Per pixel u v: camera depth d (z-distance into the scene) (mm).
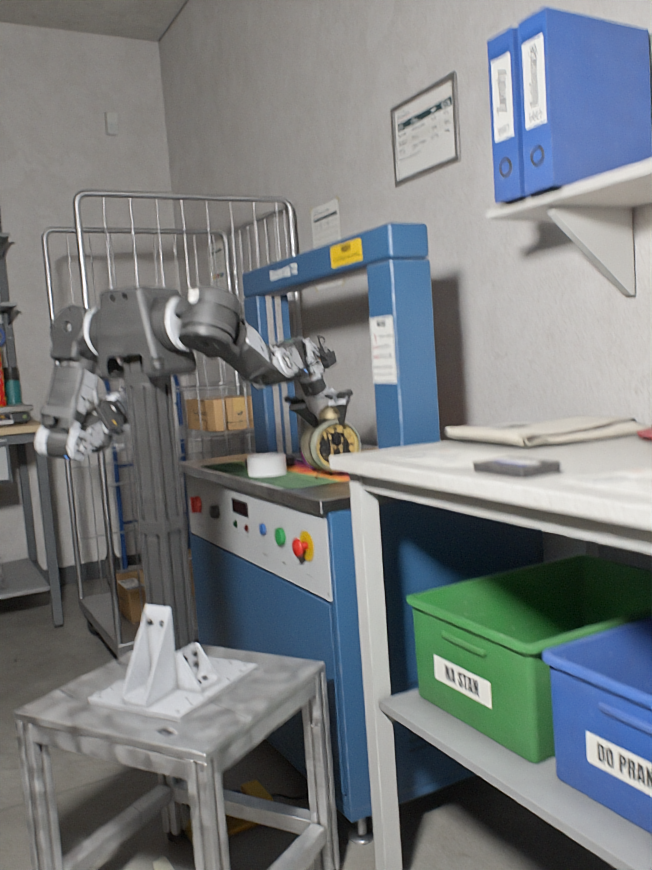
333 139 2746
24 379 4037
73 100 4081
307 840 1570
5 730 2482
